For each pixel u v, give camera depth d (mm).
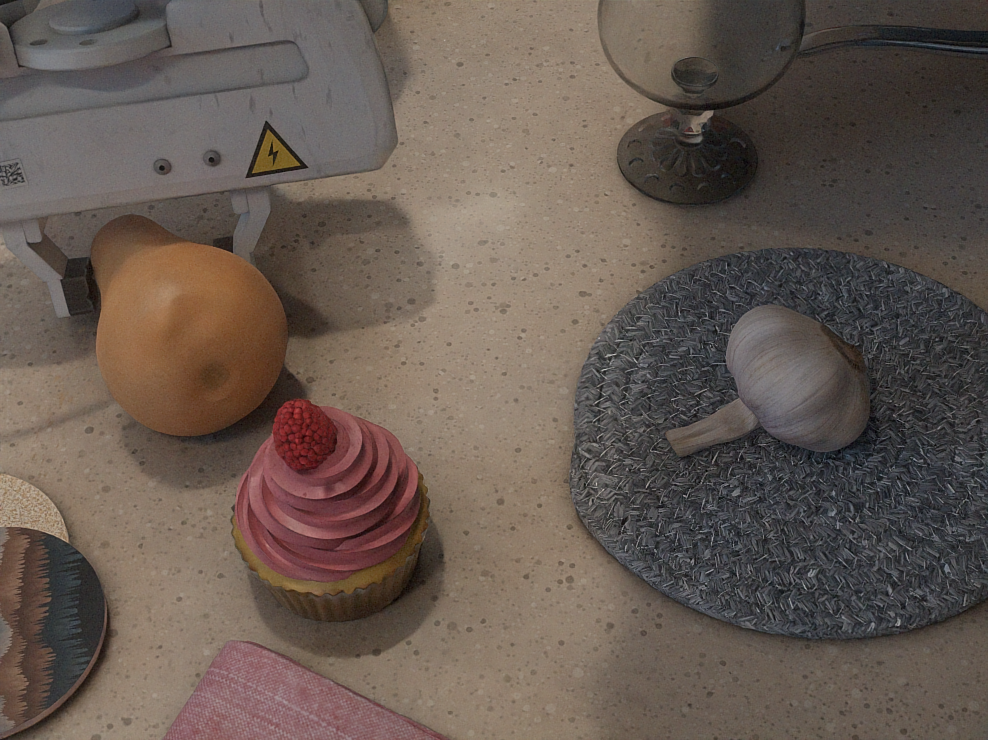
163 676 513
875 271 615
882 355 587
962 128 678
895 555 529
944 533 534
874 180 658
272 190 662
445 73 709
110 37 534
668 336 594
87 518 554
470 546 543
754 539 533
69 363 601
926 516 538
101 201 569
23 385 595
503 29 729
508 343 603
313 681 484
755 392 523
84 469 568
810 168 664
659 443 561
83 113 551
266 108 559
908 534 534
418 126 686
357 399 587
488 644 518
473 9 740
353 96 561
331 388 590
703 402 574
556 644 517
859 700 502
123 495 560
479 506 554
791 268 615
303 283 626
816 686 505
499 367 595
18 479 561
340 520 490
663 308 604
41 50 529
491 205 653
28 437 578
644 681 508
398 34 728
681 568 527
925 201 649
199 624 525
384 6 560
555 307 615
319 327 611
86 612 520
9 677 505
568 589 531
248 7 540
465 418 580
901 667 509
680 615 523
